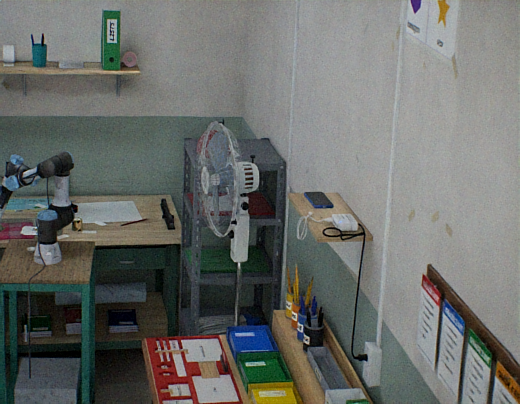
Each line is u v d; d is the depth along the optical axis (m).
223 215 4.662
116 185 5.989
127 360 5.897
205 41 5.873
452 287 2.980
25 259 4.981
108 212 5.709
